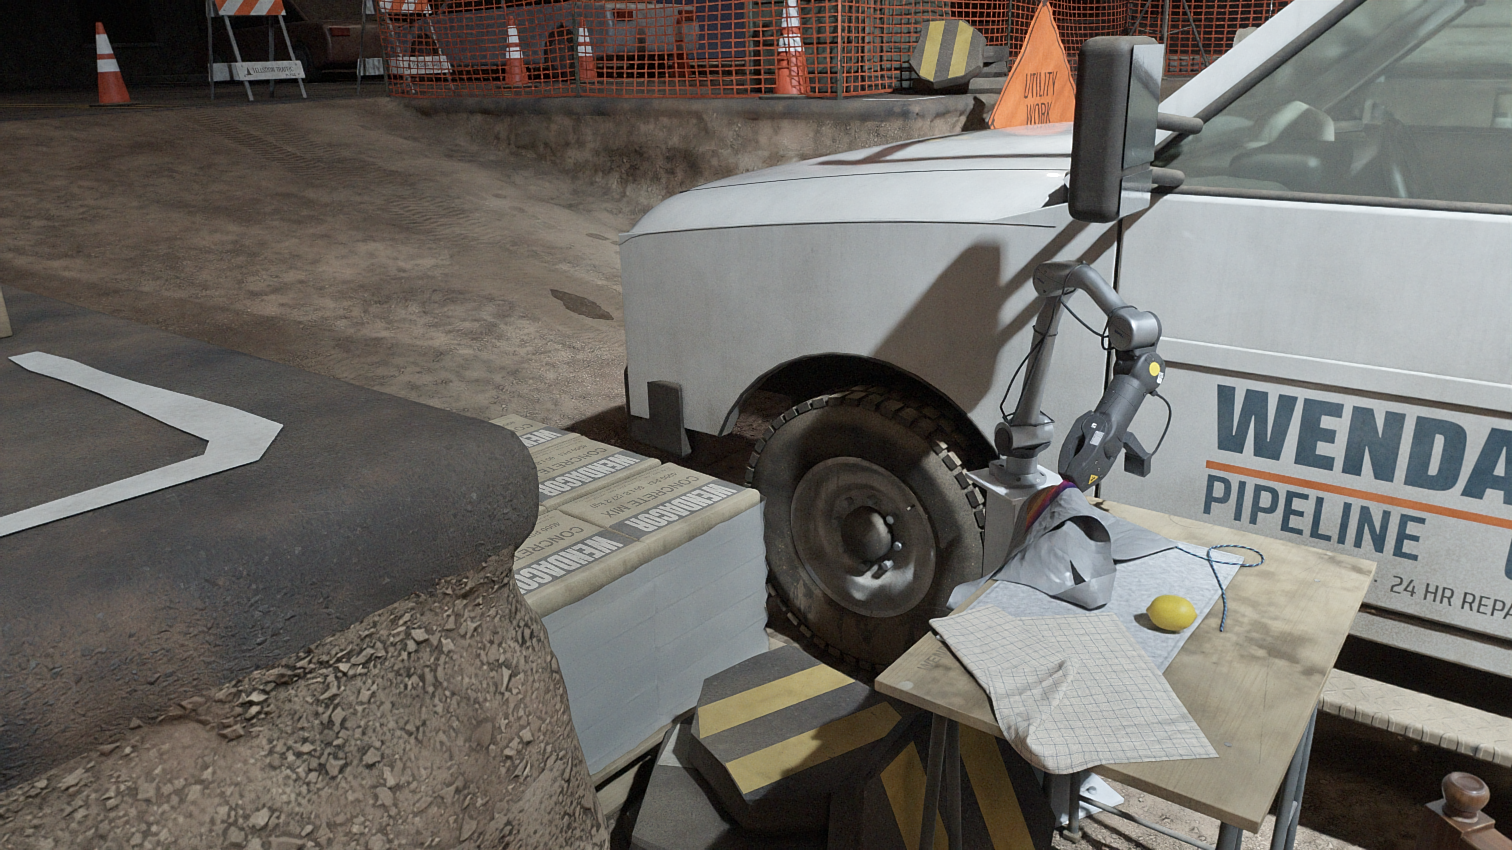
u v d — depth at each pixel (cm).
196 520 76.0
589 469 285.2
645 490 270.7
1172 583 174.8
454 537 88.0
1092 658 153.9
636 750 246.4
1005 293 238.9
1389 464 199.8
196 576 72.1
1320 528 210.9
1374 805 239.7
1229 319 210.4
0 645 63.4
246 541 75.3
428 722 88.3
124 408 101.9
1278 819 183.8
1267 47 200.7
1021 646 157.3
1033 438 220.5
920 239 248.1
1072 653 155.3
